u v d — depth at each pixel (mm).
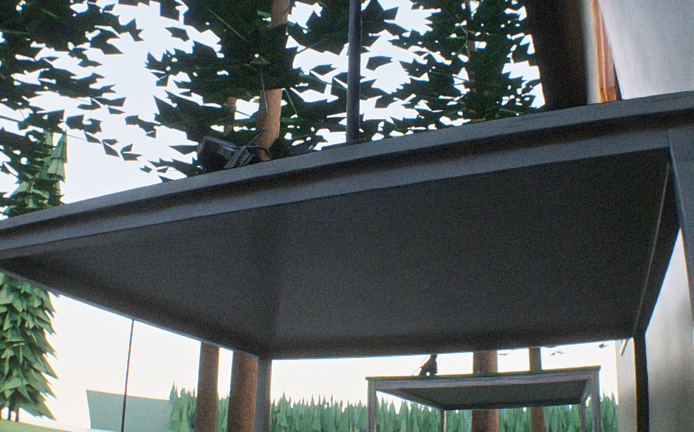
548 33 3878
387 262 1059
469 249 980
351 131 753
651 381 1917
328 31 7388
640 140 568
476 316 1447
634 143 570
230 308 1453
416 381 2882
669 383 1484
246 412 6216
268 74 6805
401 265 1073
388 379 2927
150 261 1111
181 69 7976
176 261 1103
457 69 11943
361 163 705
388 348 1818
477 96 10325
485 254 1001
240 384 6324
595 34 2610
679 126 553
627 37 1594
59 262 1151
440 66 11791
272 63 6513
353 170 706
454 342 1736
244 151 1417
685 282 1204
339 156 709
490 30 11515
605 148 583
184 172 7395
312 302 1358
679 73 989
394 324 1556
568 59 4131
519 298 1274
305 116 7734
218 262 1097
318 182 721
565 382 3068
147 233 852
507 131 627
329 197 709
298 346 1936
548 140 614
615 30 1841
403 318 1485
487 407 4432
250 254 1045
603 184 726
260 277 1180
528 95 19352
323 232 928
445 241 947
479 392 3525
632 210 799
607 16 1982
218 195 783
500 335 1675
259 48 6086
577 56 4085
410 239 944
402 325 1566
